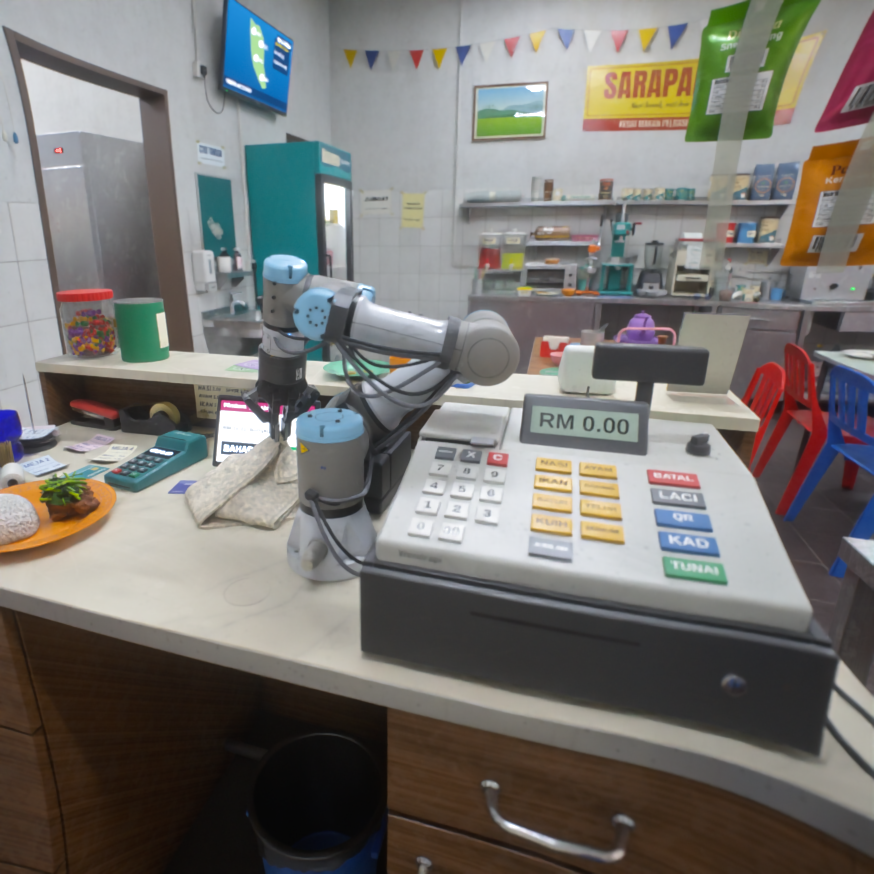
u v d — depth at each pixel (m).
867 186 0.773
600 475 0.625
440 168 5.018
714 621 0.476
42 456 1.145
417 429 1.154
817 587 2.204
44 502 0.855
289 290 0.777
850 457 2.358
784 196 4.192
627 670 0.499
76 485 0.882
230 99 3.613
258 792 1.050
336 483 0.700
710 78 0.788
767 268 4.476
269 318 0.804
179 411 1.284
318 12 4.710
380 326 0.675
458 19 4.620
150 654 1.048
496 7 4.510
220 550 0.798
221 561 0.771
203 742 1.253
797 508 2.684
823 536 2.577
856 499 2.942
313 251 3.879
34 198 2.319
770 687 0.463
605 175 4.641
